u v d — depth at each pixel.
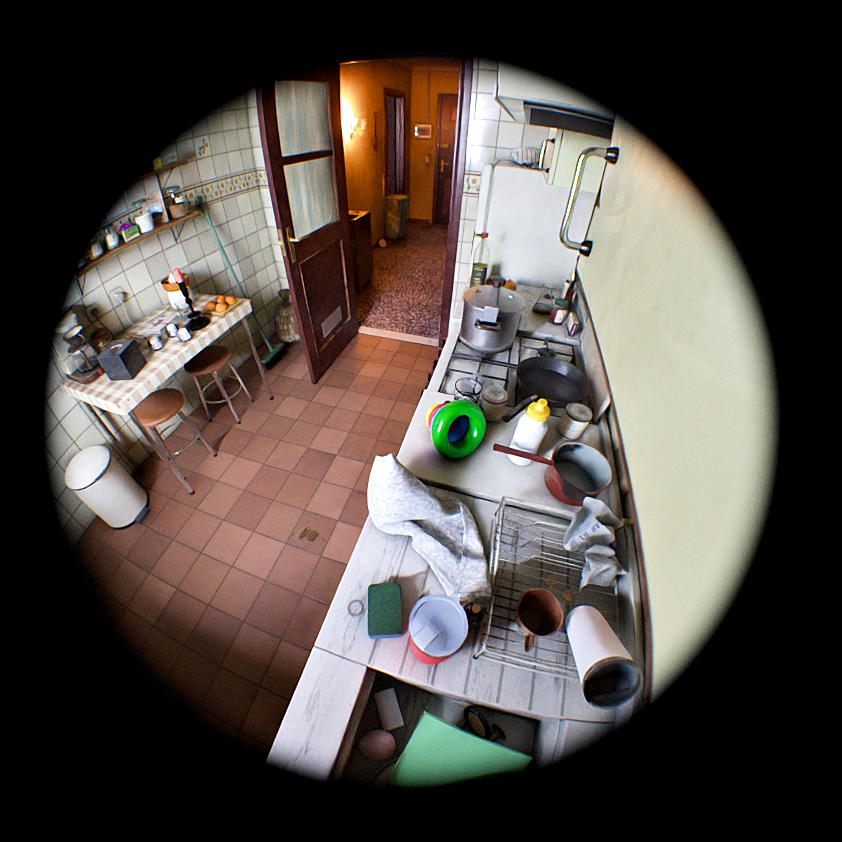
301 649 1.260
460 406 0.790
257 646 1.254
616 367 0.211
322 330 2.398
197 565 1.481
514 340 1.366
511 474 0.834
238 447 2.019
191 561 1.492
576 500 0.744
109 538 1.529
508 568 0.678
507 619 0.584
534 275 1.720
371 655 0.558
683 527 0.111
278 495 1.784
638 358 0.180
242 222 2.249
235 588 1.419
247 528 1.637
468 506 0.783
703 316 0.121
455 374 1.188
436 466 0.847
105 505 1.429
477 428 0.843
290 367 2.624
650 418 0.155
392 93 3.899
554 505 0.771
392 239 5.017
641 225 0.199
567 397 1.049
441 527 0.735
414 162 5.254
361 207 4.040
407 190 5.530
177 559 1.493
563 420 0.906
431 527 0.737
